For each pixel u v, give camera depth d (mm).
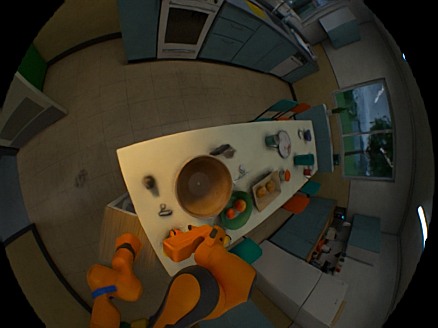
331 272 1160
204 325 895
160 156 520
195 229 402
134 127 1038
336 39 739
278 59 1375
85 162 814
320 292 730
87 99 748
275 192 876
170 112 1198
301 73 1773
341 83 1267
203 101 1366
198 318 112
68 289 486
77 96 676
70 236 695
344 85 1230
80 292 620
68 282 551
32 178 417
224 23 725
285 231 1990
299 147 1113
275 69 1725
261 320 812
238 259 245
